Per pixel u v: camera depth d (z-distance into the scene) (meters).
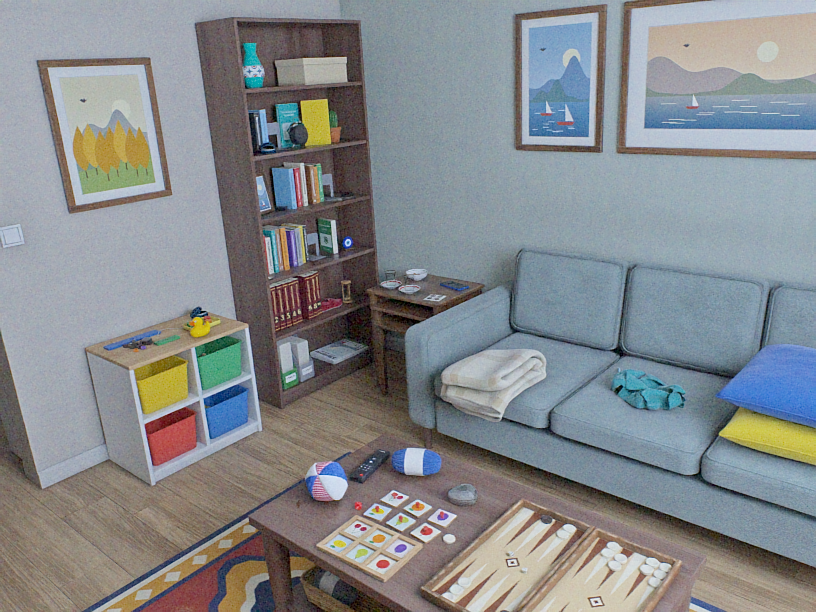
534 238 3.450
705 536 2.487
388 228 4.082
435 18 3.472
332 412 3.563
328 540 1.869
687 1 2.680
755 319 2.612
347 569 1.770
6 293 2.793
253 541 2.589
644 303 2.855
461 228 3.730
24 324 2.866
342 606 1.950
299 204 3.636
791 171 2.630
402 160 3.868
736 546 2.428
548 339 3.216
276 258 3.552
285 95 3.651
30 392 2.930
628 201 3.081
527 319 3.225
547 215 3.367
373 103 3.891
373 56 3.798
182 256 3.371
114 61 2.942
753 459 2.166
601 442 2.448
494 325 3.244
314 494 2.012
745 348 2.633
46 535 2.706
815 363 2.150
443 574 1.703
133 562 2.523
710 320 2.696
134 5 2.991
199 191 3.382
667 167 2.928
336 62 3.568
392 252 4.115
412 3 3.537
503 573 1.716
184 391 3.073
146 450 2.948
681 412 2.442
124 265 3.153
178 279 3.375
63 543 2.652
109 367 2.945
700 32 2.691
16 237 2.776
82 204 2.944
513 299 3.298
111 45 2.945
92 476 3.100
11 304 2.815
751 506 2.184
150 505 2.862
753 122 2.657
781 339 2.536
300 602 2.088
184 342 3.053
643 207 3.044
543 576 1.698
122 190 3.075
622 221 3.125
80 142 2.903
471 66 3.413
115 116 2.996
